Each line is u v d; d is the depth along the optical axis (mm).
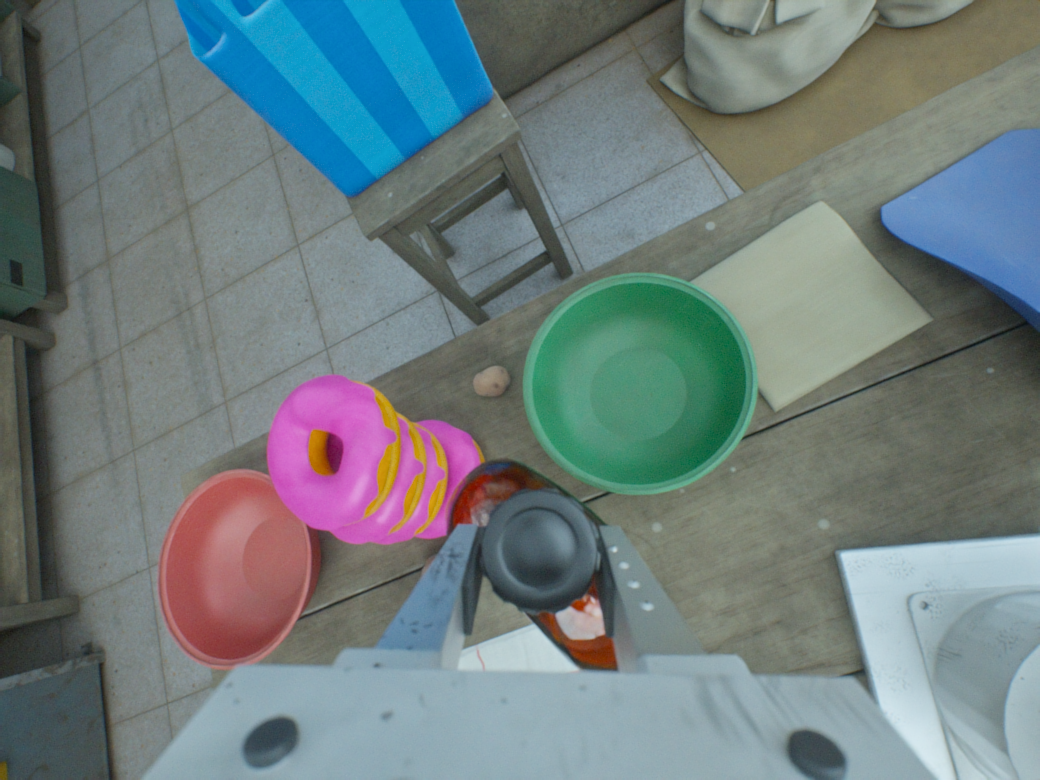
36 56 2316
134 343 1760
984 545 322
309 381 329
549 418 398
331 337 1514
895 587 331
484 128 812
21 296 1772
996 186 366
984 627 289
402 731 61
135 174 1945
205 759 57
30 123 2132
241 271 1677
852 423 367
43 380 1863
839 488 361
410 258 965
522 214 1404
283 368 1544
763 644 356
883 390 365
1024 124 373
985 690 264
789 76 1154
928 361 363
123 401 1719
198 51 602
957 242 360
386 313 1472
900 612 328
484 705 65
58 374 1845
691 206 1265
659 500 395
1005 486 334
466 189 880
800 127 1220
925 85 1154
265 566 486
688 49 1211
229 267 1697
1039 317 294
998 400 344
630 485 353
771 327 390
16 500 1562
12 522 1545
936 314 365
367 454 297
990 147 373
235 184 1769
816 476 367
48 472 1758
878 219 389
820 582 353
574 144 1399
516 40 1325
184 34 2030
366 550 461
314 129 721
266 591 480
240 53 597
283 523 490
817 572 355
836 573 352
